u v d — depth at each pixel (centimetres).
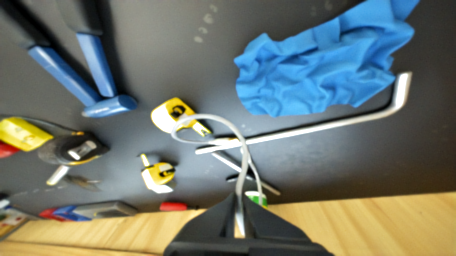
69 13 12.0
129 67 16.6
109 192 43.3
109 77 16.4
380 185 25.1
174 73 16.4
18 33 13.6
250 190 31.9
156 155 27.5
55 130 26.3
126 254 39.5
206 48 14.3
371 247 23.1
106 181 38.3
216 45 14.0
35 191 48.7
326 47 12.8
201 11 12.5
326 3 11.2
